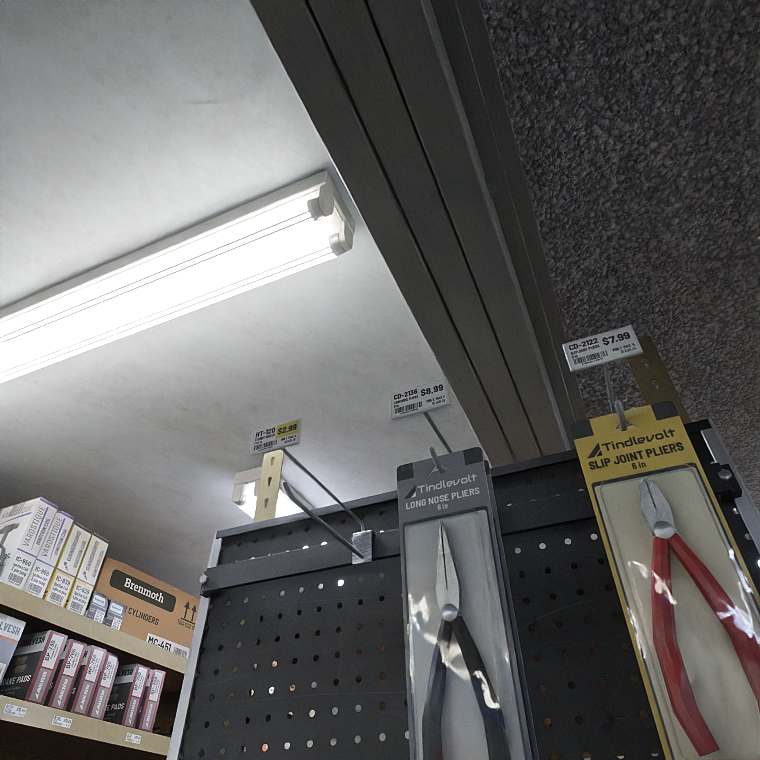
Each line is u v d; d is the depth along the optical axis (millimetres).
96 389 1386
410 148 584
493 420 929
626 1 777
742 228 1052
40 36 804
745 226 1049
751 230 1056
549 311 1152
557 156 944
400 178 609
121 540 2007
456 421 1494
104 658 1540
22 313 1138
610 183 982
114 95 865
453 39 737
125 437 1538
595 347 420
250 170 959
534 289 1053
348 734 523
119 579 1924
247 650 621
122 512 1854
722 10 786
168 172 960
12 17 786
